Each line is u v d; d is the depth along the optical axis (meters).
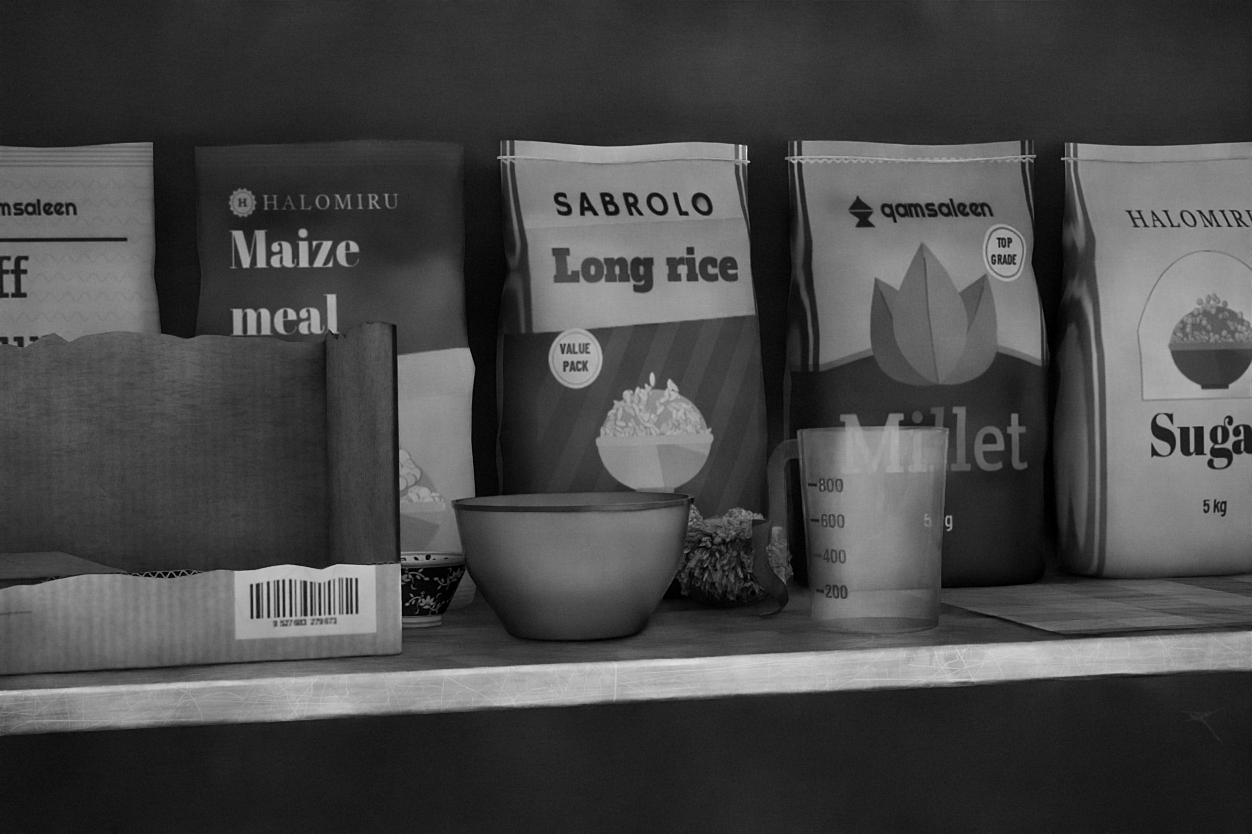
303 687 1.613
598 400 2.045
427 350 2.007
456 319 2.020
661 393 2.062
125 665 1.663
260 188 2.031
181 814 2.171
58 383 1.907
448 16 2.214
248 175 2.037
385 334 1.726
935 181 2.156
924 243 2.111
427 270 2.008
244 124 2.176
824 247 2.106
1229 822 2.390
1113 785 2.363
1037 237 2.339
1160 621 1.817
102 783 2.156
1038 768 2.346
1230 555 2.178
